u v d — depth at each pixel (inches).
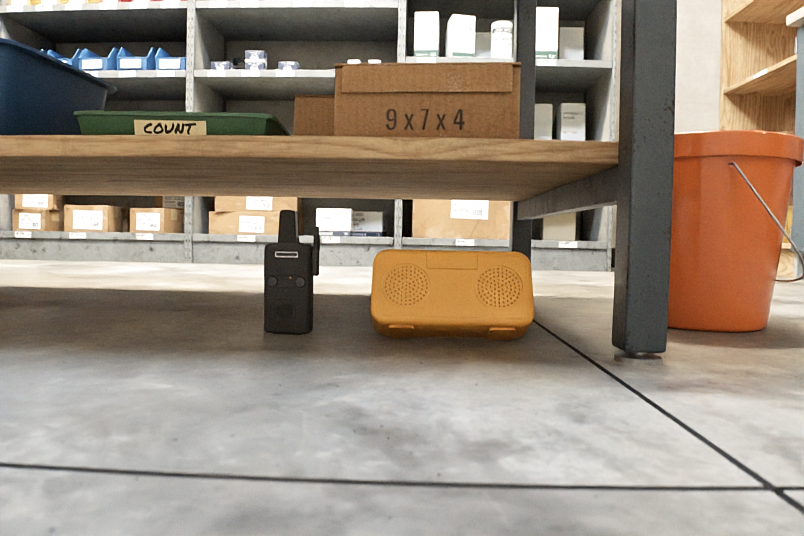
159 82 101.37
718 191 30.53
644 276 22.71
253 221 100.57
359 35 110.25
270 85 103.00
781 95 110.23
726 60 110.83
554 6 105.64
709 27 112.85
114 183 39.04
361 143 25.18
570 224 106.97
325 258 99.08
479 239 97.92
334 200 115.55
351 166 27.99
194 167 29.32
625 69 23.26
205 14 100.18
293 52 114.32
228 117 28.23
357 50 113.96
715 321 31.56
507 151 25.03
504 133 27.84
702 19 112.81
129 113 27.86
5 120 28.77
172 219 102.89
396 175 31.60
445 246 98.44
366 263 98.94
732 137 29.68
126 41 114.32
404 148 25.14
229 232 100.91
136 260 99.99
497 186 36.76
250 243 99.30
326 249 99.00
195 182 37.63
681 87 113.60
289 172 31.03
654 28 22.22
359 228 108.09
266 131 28.79
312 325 29.08
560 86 108.52
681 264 32.00
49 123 31.88
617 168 25.27
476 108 27.91
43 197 101.90
